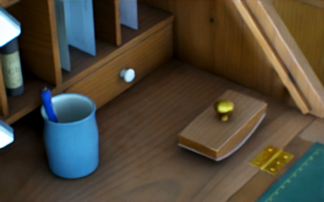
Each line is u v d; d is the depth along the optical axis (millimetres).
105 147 1072
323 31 1405
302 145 1066
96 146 1016
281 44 1102
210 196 988
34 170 1036
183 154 1057
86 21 1091
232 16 1135
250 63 1155
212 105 1092
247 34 1133
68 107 1032
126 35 1157
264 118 1118
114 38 1128
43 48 1031
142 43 1170
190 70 1223
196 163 1041
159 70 1224
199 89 1180
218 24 1159
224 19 1147
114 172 1029
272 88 1150
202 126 1054
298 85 1116
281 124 1106
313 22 1410
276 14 1103
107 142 1081
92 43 1105
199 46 1204
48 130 986
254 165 1034
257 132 1092
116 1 1094
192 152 1060
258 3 1094
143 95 1170
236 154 1054
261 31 1107
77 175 1016
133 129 1104
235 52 1163
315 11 1396
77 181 1016
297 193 988
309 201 975
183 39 1219
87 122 984
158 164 1041
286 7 1433
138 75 1191
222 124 1057
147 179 1017
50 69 1043
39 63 1053
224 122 1060
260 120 1098
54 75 1044
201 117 1070
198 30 1190
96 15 1129
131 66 1168
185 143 1044
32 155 1061
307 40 1437
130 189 1002
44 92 944
